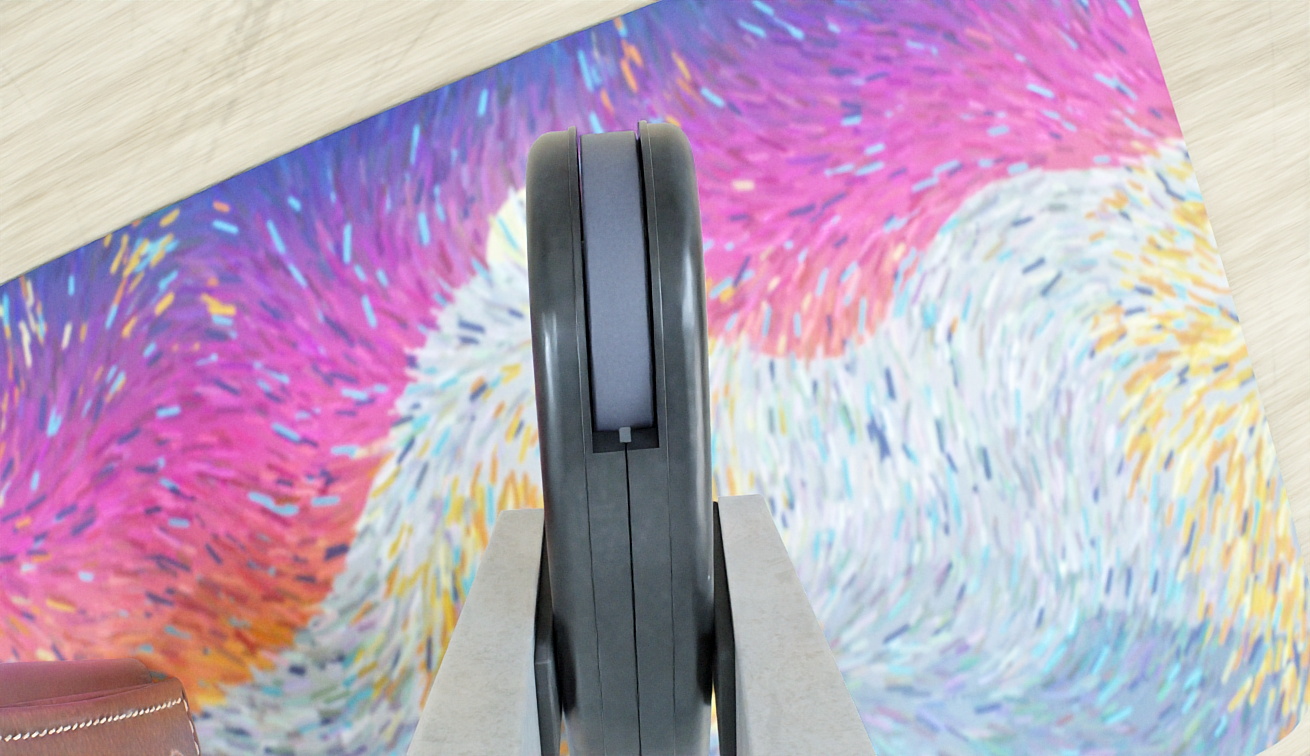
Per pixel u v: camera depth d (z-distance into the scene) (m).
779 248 0.293
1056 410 0.290
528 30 0.301
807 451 0.289
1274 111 0.300
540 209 0.151
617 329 0.149
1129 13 0.299
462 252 0.293
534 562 0.181
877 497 0.288
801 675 0.154
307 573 0.286
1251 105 0.300
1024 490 0.288
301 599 0.285
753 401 0.290
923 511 0.287
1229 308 0.292
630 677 0.168
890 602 0.286
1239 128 0.300
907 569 0.286
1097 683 0.284
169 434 0.289
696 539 0.158
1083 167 0.295
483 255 0.293
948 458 0.289
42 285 0.292
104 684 0.253
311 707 0.283
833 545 0.287
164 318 0.291
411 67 0.300
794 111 0.296
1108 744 0.282
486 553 0.184
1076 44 0.298
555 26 0.301
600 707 0.172
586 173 0.153
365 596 0.285
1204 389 0.290
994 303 0.292
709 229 0.293
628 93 0.296
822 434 0.289
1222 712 0.283
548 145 0.156
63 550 0.286
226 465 0.288
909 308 0.292
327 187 0.294
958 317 0.292
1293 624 0.285
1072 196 0.294
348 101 0.299
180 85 0.300
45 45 0.301
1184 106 0.300
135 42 0.301
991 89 0.297
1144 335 0.291
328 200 0.294
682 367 0.150
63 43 0.301
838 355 0.291
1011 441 0.289
